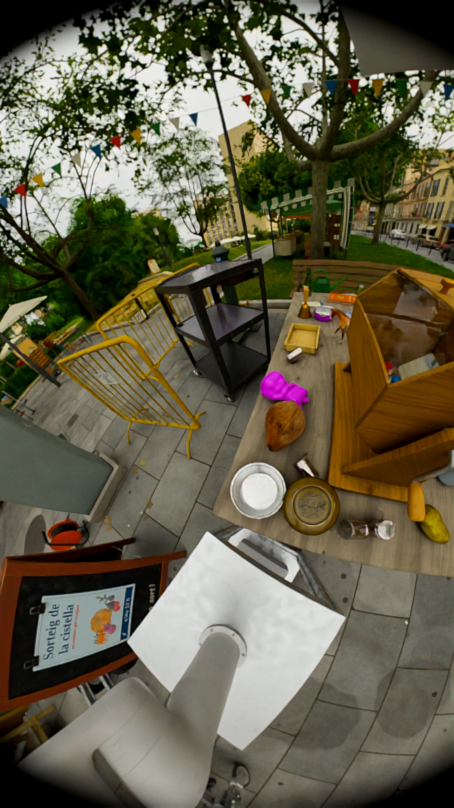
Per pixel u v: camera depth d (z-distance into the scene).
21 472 0.589
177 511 1.063
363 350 0.246
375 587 0.522
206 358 1.731
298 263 1.670
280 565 0.602
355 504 0.304
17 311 2.107
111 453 1.521
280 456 0.421
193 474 1.214
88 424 1.931
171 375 2.042
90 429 1.853
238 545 0.682
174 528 0.992
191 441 1.395
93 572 0.406
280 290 2.785
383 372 0.167
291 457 0.413
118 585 0.464
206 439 1.375
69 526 0.924
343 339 0.638
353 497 0.315
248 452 0.449
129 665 0.353
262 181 10.279
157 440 1.484
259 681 0.139
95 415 2.004
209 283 0.732
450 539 0.178
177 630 0.233
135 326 4.010
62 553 0.406
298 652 0.170
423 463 0.176
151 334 3.186
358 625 0.428
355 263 1.380
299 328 0.730
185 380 1.909
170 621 0.249
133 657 0.312
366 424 0.217
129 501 1.168
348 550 0.254
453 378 0.098
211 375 1.542
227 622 0.239
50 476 0.761
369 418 0.204
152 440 1.498
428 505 0.221
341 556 0.251
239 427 1.372
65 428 2.061
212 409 1.550
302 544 0.288
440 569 0.155
